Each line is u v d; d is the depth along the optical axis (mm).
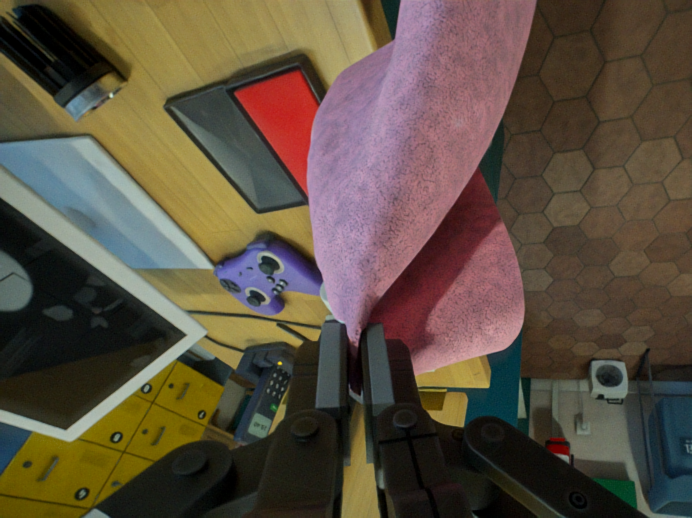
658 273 1646
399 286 151
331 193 132
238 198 387
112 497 58
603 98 1086
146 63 284
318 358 99
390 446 74
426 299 138
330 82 279
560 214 1449
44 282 352
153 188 391
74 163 366
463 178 133
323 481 66
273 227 417
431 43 120
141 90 303
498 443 78
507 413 1718
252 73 273
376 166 116
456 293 137
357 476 667
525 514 87
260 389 643
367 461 96
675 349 2127
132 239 455
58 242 346
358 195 117
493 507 88
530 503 71
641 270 1644
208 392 2247
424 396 741
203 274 512
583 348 2246
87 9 259
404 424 77
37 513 1507
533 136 1206
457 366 648
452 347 133
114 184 383
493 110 142
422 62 119
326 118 177
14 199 313
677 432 1888
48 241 340
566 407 2522
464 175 133
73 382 411
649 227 1446
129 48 277
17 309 346
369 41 253
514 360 1855
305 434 71
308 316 570
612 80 1045
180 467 62
